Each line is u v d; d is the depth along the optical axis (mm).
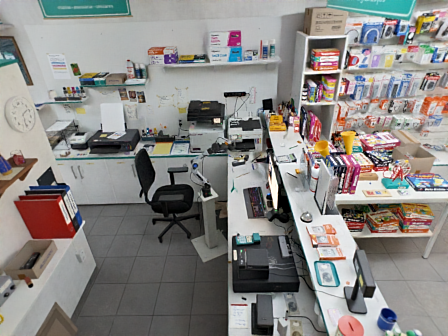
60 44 3500
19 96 1969
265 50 3308
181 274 2995
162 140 3827
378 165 3014
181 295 2789
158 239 3383
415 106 3584
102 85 3511
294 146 2968
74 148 3793
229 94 3739
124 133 3804
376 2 1133
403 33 3056
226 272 2992
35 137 2168
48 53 3556
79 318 2637
